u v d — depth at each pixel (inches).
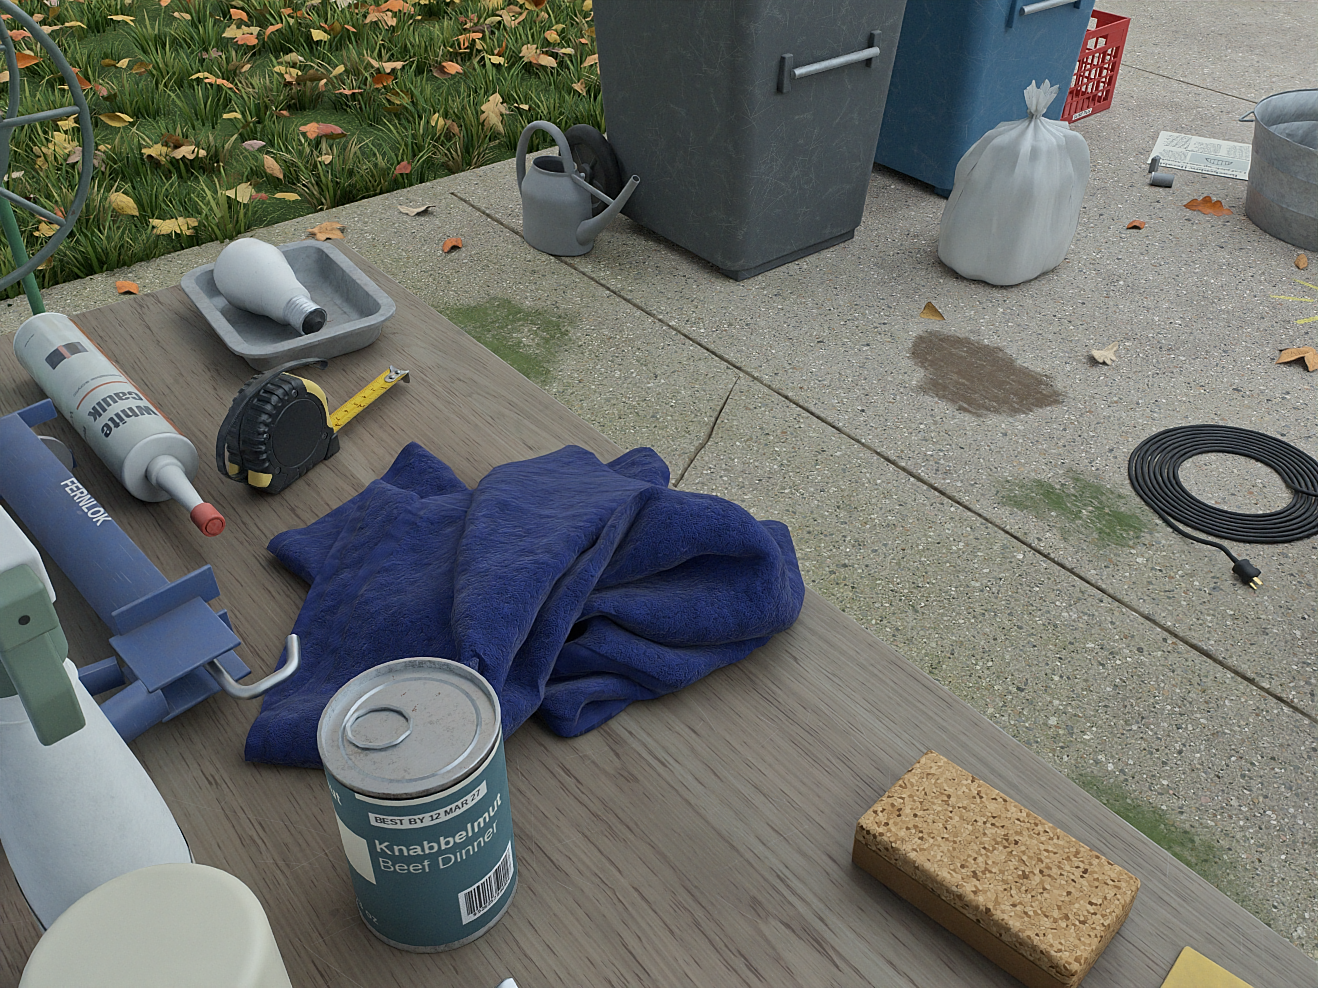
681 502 25.59
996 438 93.50
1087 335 106.41
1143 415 96.16
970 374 101.02
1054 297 112.08
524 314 109.14
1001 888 20.54
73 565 26.51
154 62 166.80
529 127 116.22
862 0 103.93
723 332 106.63
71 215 62.95
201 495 31.22
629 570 25.52
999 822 21.64
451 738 19.30
